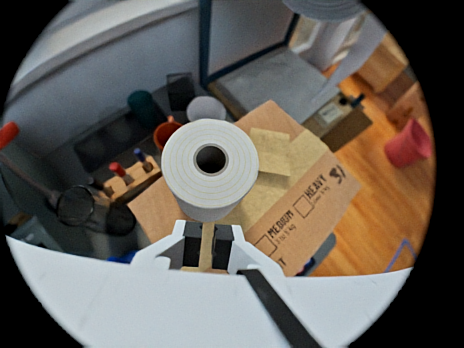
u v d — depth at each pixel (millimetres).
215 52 712
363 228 1275
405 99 1443
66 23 385
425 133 1302
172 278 54
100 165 500
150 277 53
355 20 1299
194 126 174
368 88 1808
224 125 177
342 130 884
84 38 362
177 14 492
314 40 1594
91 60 443
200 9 458
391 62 1456
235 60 830
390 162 1498
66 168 511
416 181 1455
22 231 292
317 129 694
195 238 90
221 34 655
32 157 409
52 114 478
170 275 55
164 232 240
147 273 54
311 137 307
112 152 535
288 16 795
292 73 742
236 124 307
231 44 730
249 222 250
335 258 1190
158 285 50
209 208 149
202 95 635
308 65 770
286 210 260
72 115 526
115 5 413
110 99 577
